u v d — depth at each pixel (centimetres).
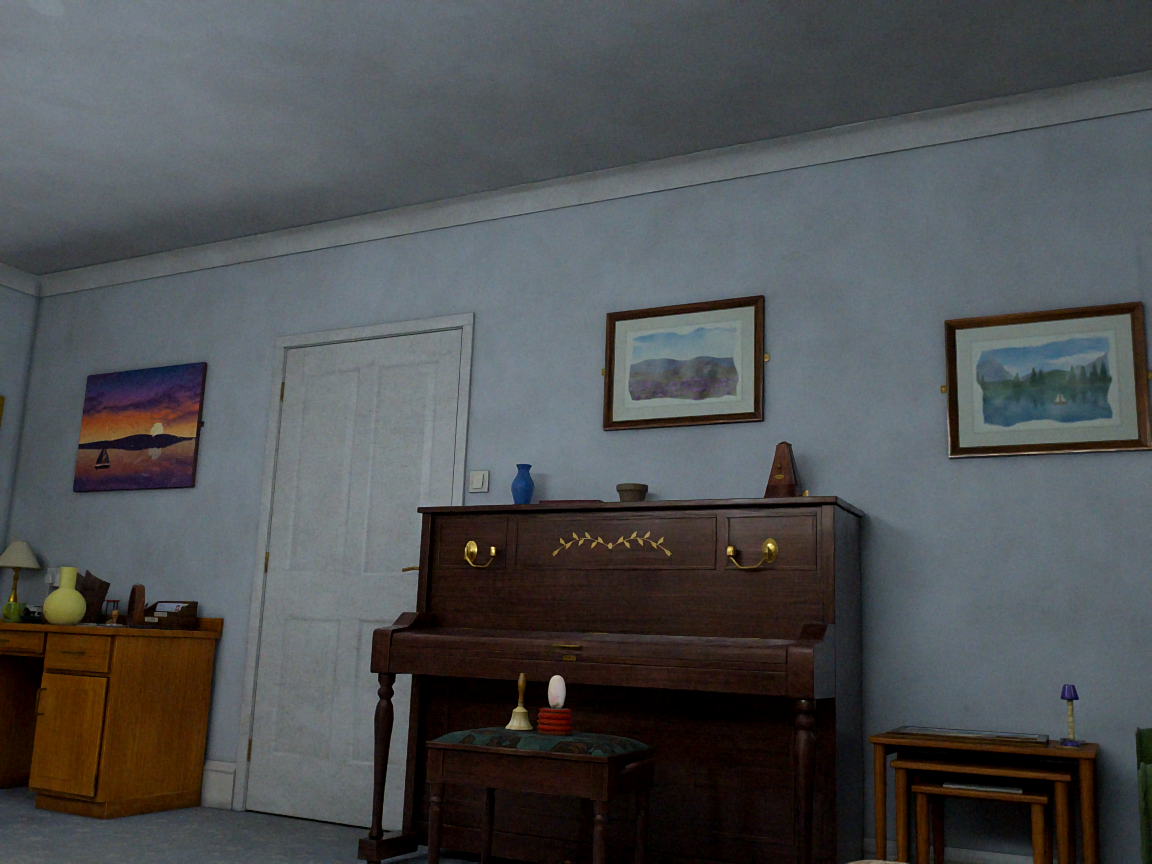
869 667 344.7
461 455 432.0
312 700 445.9
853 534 341.7
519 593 367.9
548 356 423.4
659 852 329.2
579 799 344.6
